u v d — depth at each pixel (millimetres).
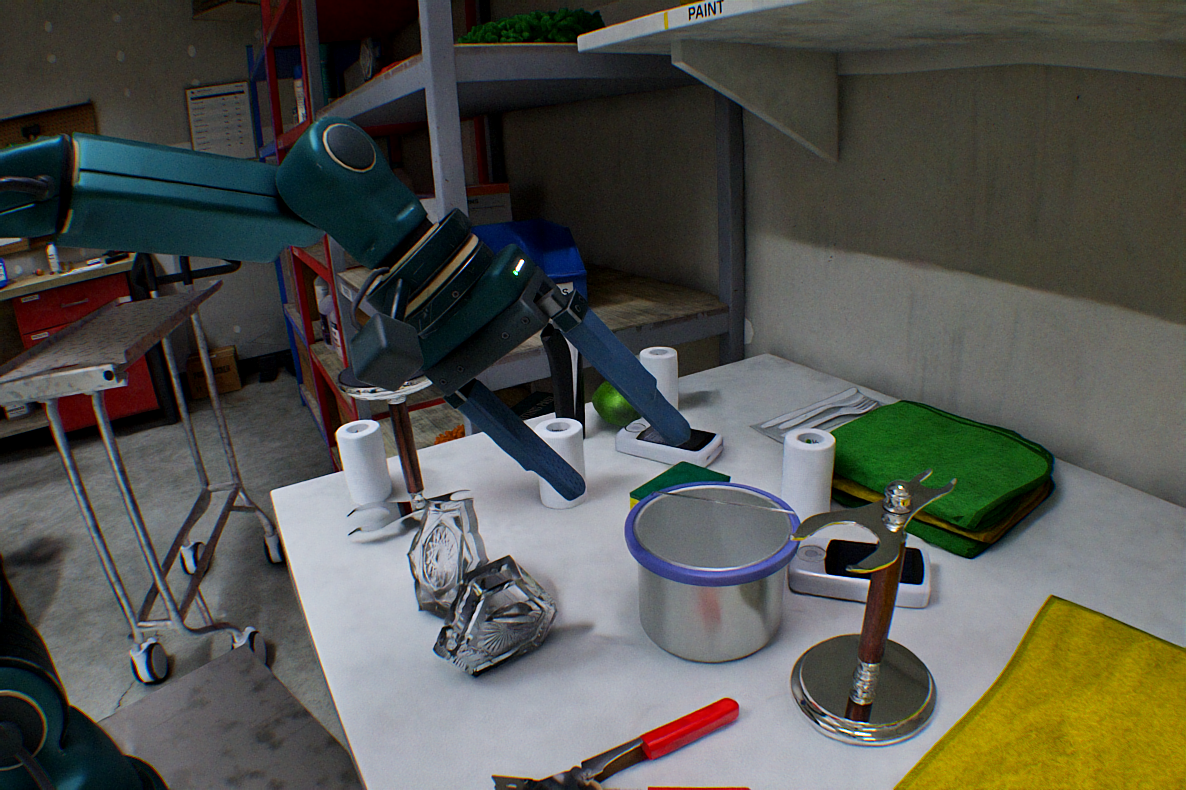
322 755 469
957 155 678
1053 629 415
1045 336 642
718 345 1135
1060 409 643
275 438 3042
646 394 377
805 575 489
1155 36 433
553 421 643
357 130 326
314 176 309
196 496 2523
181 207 283
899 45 669
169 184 280
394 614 500
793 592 499
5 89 2776
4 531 2249
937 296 751
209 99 3407
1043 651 397
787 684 411
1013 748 330
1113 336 575
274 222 325
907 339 805
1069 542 514
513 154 1625
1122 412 581
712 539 513
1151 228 516
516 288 341
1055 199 594
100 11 2928
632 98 1162
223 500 2487
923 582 463
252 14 3057
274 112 2154
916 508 343
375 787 347
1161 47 456
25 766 241
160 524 2316
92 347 1271
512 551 576
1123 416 581
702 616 419
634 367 377
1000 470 557
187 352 3772
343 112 1150
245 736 482
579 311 355
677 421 393
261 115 3607
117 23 3001
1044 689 366
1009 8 417
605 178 1303
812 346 951
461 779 355
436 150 743
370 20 1919
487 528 613
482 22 1544
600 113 1260
